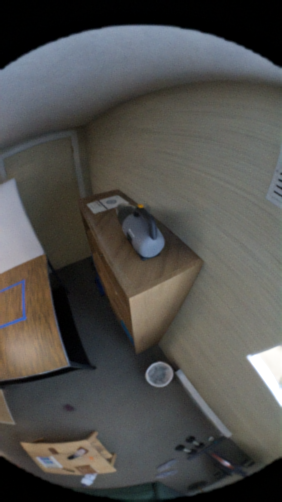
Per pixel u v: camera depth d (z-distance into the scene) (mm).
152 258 514
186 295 688
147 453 601
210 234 441
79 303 1962
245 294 382
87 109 492
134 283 444
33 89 98
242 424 433
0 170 904
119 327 1762
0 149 648
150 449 650
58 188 1521
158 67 113
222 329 528
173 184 494
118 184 939
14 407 712
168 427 882
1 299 1024
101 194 905
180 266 492
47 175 1327
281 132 112
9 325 871
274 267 271
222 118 205
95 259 1296
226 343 523
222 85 124
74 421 856
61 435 649
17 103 125
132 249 543
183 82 183
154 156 506
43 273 1276
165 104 303
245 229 320
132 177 734
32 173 1198
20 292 1107
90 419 917
